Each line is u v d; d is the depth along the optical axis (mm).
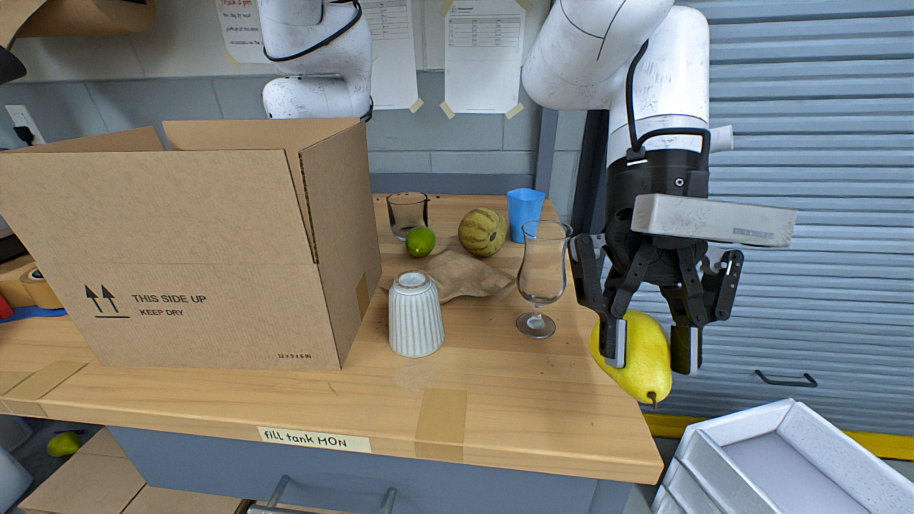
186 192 315
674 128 230
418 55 877
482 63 865
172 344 411
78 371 427
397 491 390
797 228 909
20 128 1082
